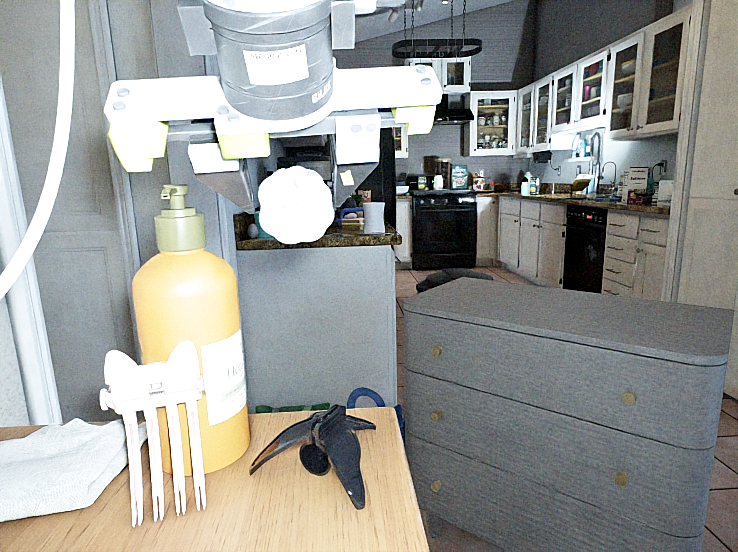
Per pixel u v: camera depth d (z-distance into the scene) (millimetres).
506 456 1210
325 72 214
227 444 383
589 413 1055
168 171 1487
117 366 311
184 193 357
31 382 574
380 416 459
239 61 196
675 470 963
